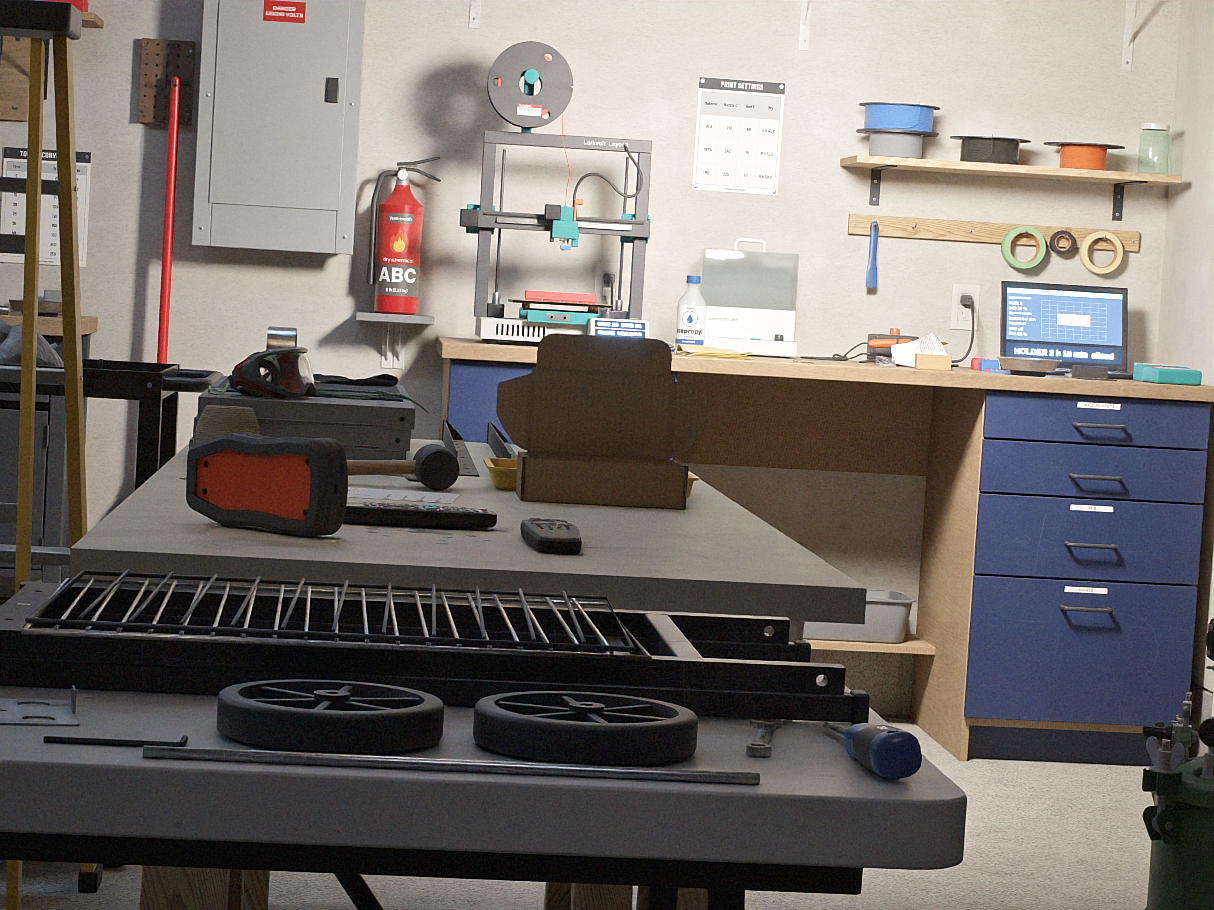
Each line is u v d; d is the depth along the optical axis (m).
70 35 4.083
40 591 2.223
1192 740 4.267
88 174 6.794
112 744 1.767
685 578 2.676
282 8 6.678
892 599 6.975
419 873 1.781
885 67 6.940
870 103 6.758
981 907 4.891
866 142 6.949
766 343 6.724
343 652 2.002
